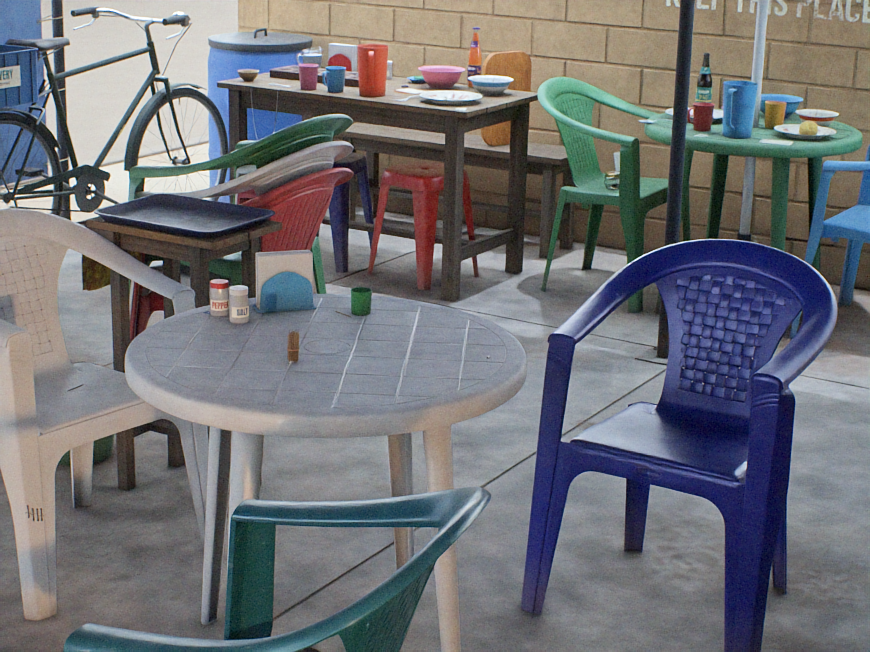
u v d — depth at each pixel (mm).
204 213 4157
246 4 7697
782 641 3537
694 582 3815
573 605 3686
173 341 3207
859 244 6097
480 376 3043
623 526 4122
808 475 4487
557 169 6720
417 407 2871
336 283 6312
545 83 6171
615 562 3913
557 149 6804
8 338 3407
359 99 6078
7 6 6357
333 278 6383
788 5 6289
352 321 3370
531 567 3629
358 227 6562
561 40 6853
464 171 6317
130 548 3922
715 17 6461
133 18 6674
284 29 7612
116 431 3662
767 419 3280
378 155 7358
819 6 6226
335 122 4490
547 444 3561
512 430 4779
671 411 3731
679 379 3738
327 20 7468
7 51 5973
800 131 5685
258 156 4279
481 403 2955
